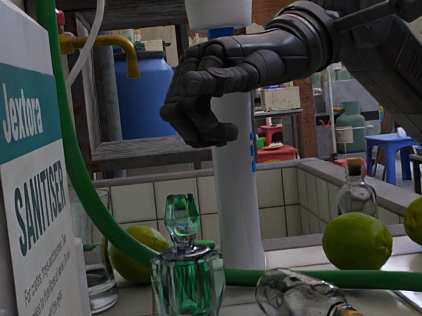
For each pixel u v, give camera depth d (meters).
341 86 7.369
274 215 1.665
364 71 0.702
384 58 0.673
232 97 0.667
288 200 1.665
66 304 0.319
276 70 0.565
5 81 0.236
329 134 7.402
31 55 0.297
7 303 0.219
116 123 2.577
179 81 0.553
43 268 0.270
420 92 0.712
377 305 0.558
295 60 0.587
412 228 0.701
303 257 0.736
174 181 1.636
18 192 0.238
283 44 0.580
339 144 7.203
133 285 0.689
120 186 1.625
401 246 0.743
